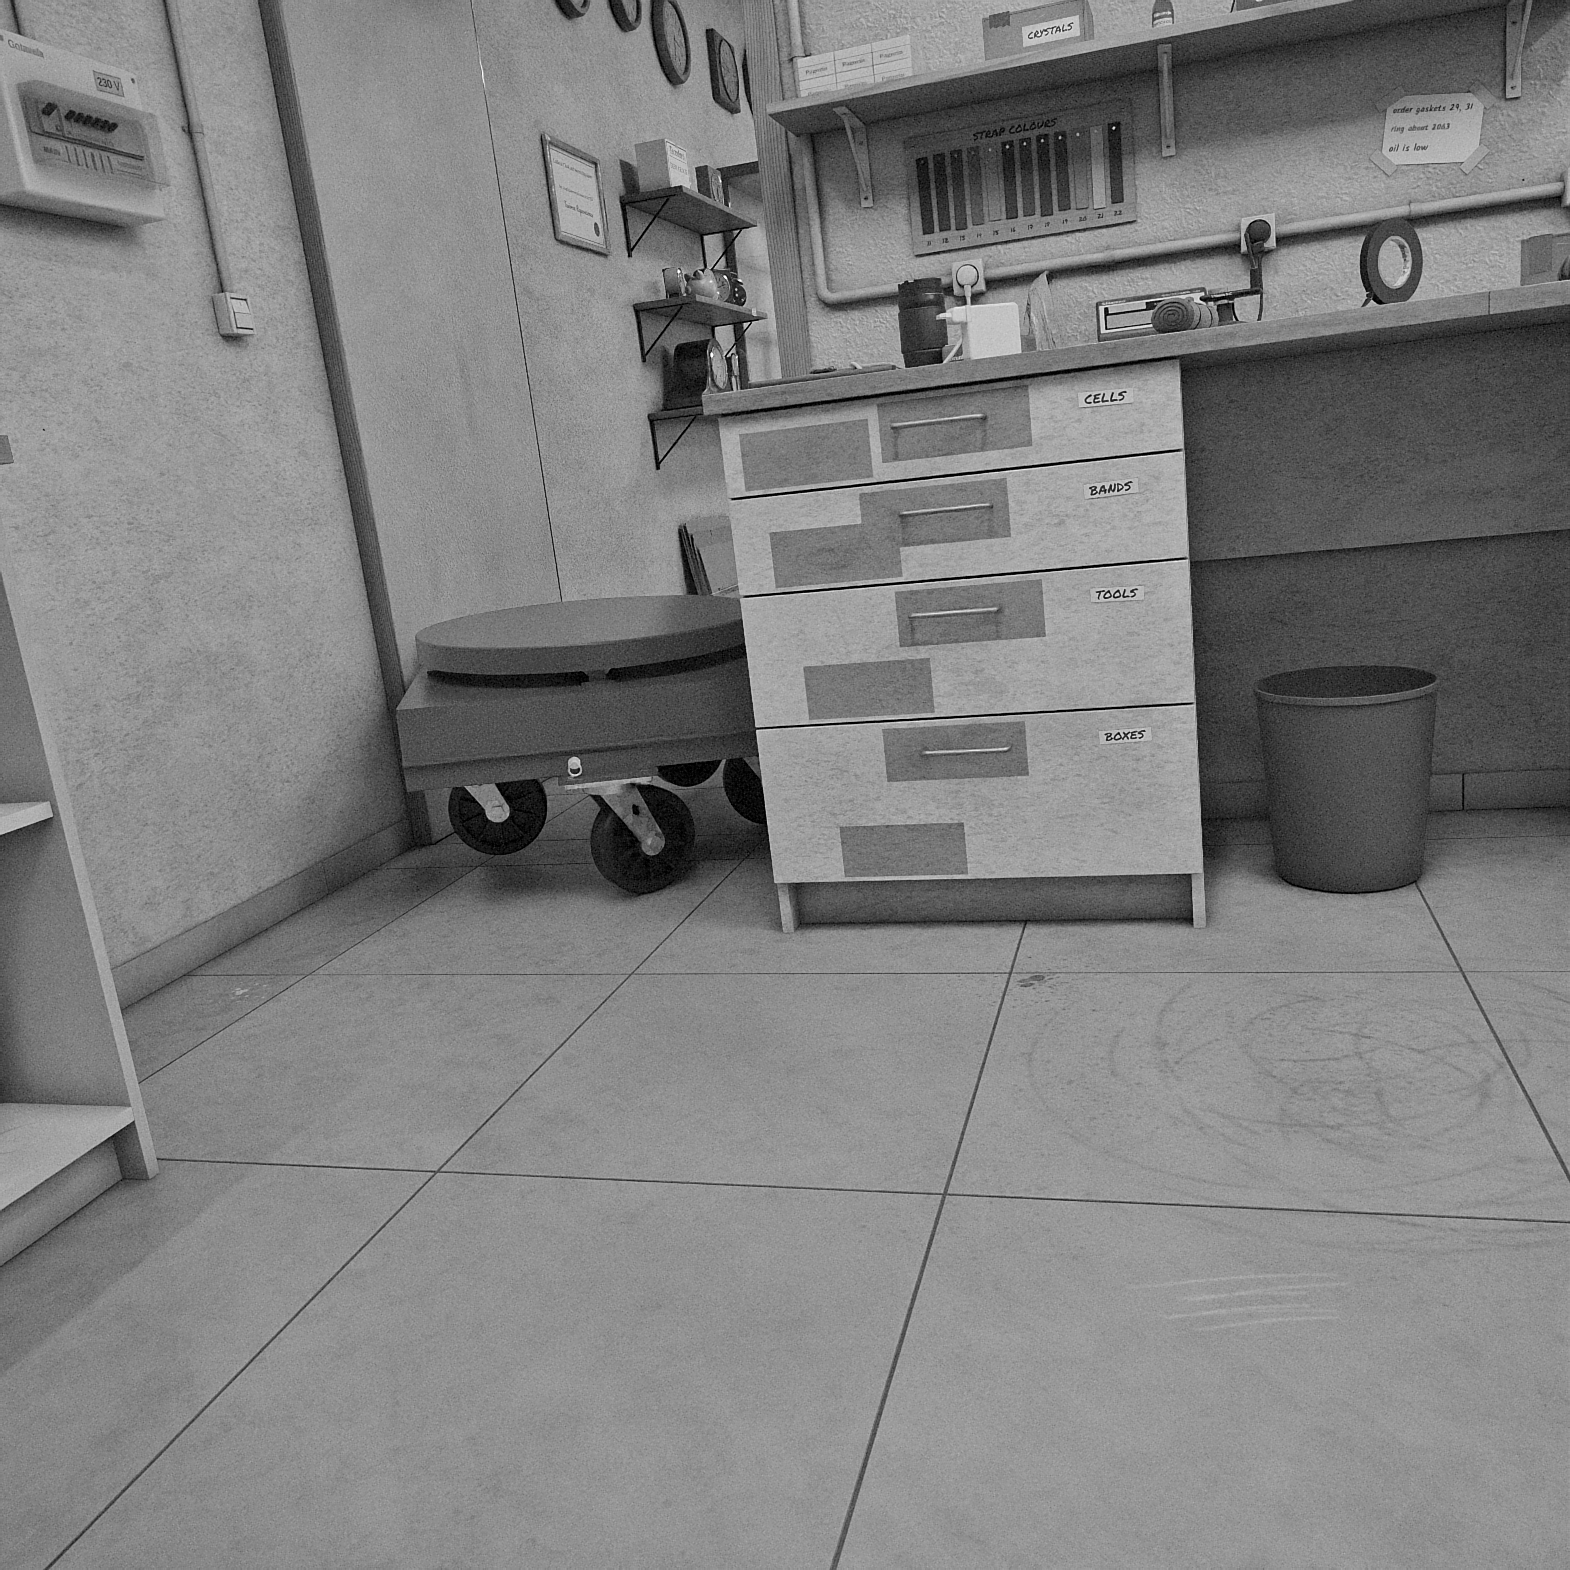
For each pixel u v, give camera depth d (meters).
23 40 2.025
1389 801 2.059
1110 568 1.926
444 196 3.257
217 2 2.575
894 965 2.033
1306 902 2.097
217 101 2.562
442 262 3.234
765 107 2.482
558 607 2.973
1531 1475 0.950
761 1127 1.581
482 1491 1.051
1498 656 2.391
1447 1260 1.195
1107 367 1.879
